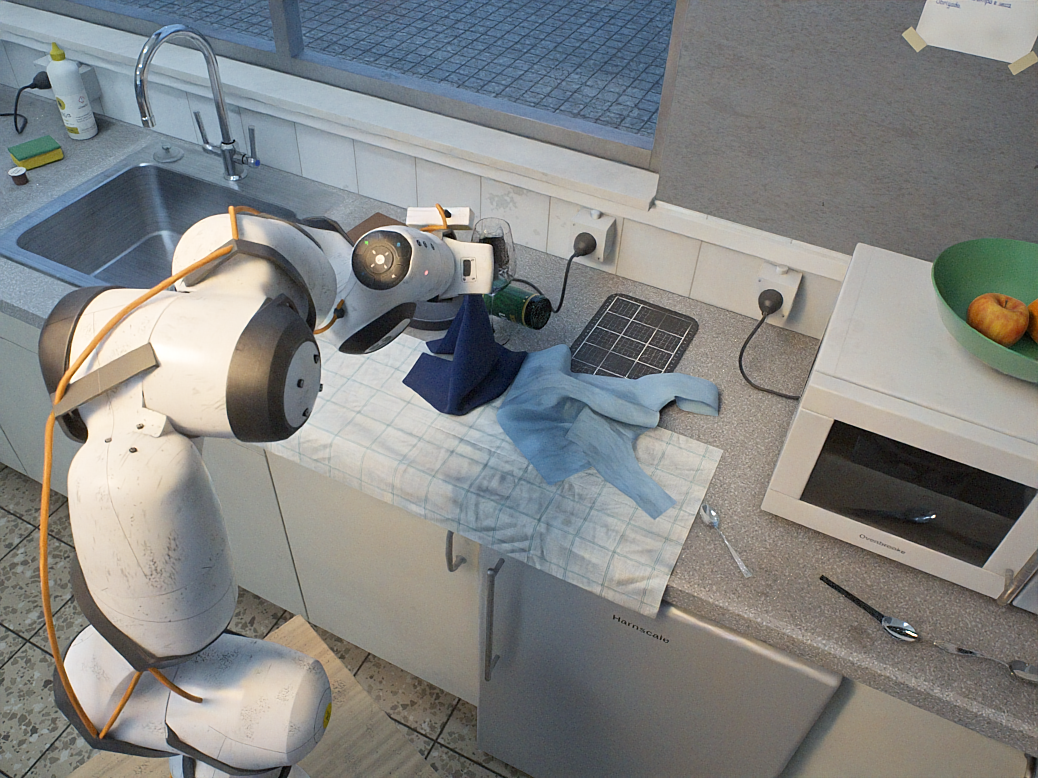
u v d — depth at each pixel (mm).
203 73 1783
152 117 1565
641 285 1612
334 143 1753
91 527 588
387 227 956
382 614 1700
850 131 1269
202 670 732
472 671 1676
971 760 1137
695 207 1471
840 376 1045
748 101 1312
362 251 946
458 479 1245
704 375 1434
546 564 1204
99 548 594
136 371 598
